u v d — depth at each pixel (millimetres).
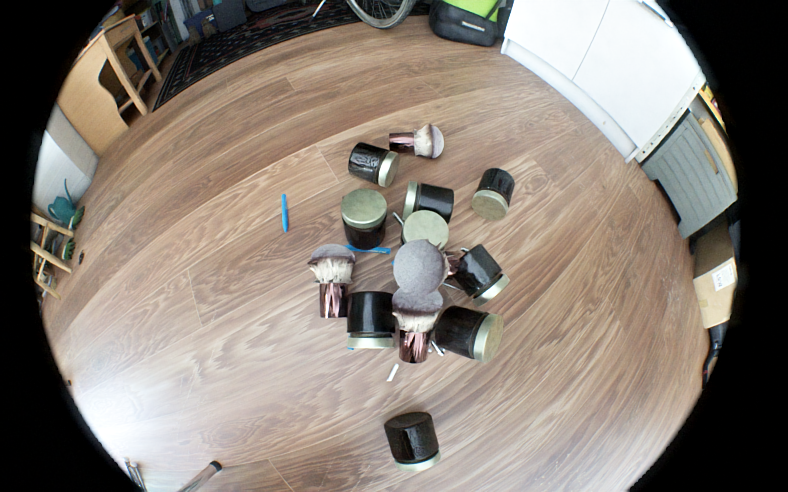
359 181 513
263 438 287
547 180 537
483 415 319
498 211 436
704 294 315
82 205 493
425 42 867
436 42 875
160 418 254
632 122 497
